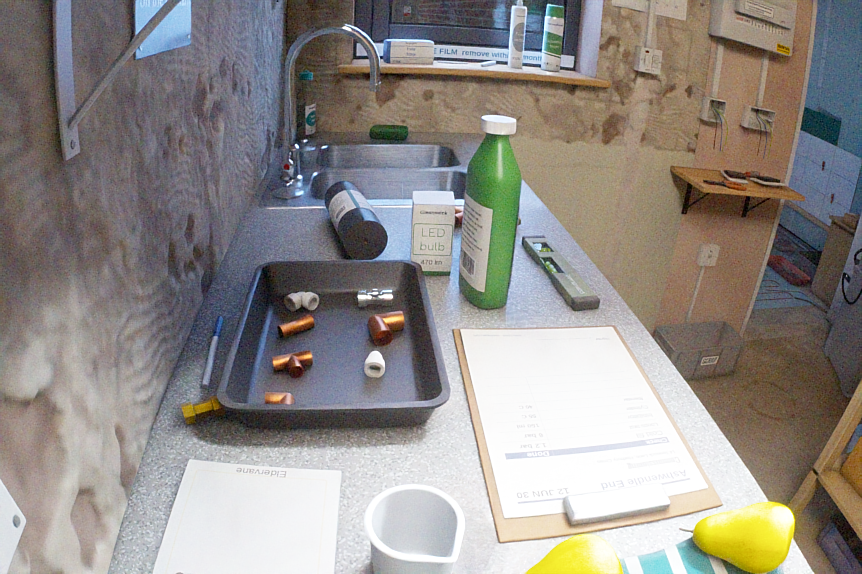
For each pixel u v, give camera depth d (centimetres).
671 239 202.3
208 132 75.3
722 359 206.4
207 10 67.4
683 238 202.9
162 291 56.8
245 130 101.7
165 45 51.4
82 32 33.1
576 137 178.3
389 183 132.4
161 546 36.4
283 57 147.0
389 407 50.1
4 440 24.6
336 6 148.2
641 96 173.5
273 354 62.7
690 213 198.0
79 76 33.9
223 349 63.3
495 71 159.9
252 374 58.4
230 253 86.7
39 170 29.6
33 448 28.0
